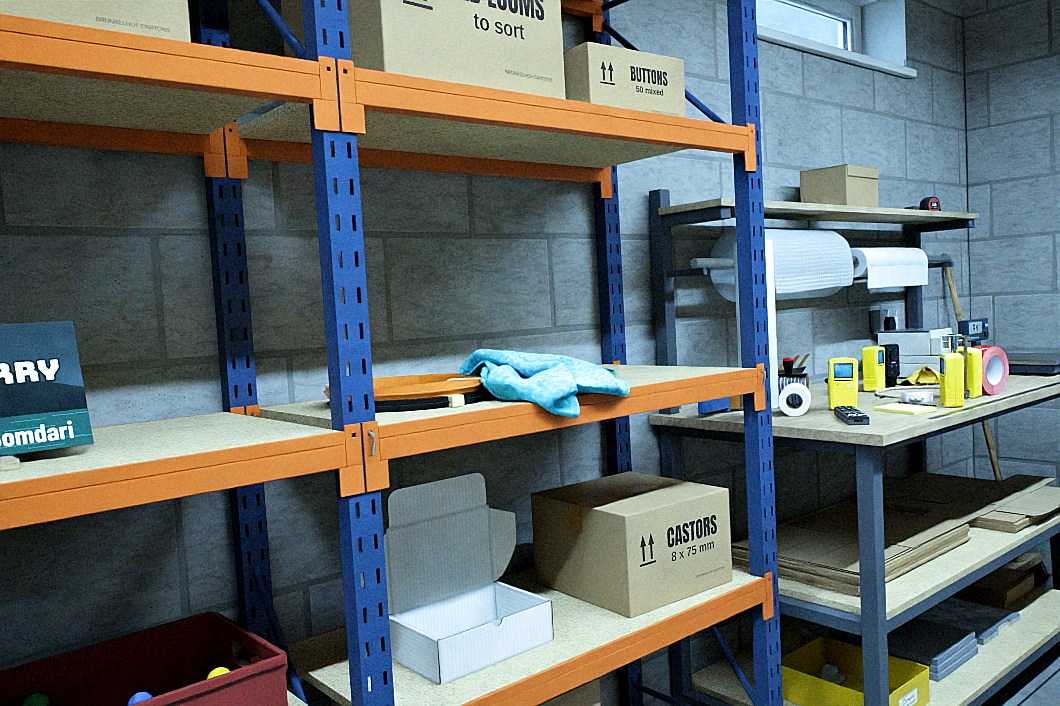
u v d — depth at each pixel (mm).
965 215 2906
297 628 1624
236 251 1496
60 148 1355
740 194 1779
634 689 2171
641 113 1544
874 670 1847
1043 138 3264
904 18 3134
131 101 1216
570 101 1431
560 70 1490
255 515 1524
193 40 1486
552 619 1533
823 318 2805
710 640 2438
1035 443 3374
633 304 2216
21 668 1198
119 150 1394
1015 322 3394
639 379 1675
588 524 1696
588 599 1716
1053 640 2515
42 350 1090
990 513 2481
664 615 1628
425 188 1799
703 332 2403
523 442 1980
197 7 1455
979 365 2200
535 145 1727
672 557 1685
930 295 3295
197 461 1039
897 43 3162
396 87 1213
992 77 3383
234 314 1495
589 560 1703
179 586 1483
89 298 1385
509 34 1407
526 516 1988
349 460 1172
